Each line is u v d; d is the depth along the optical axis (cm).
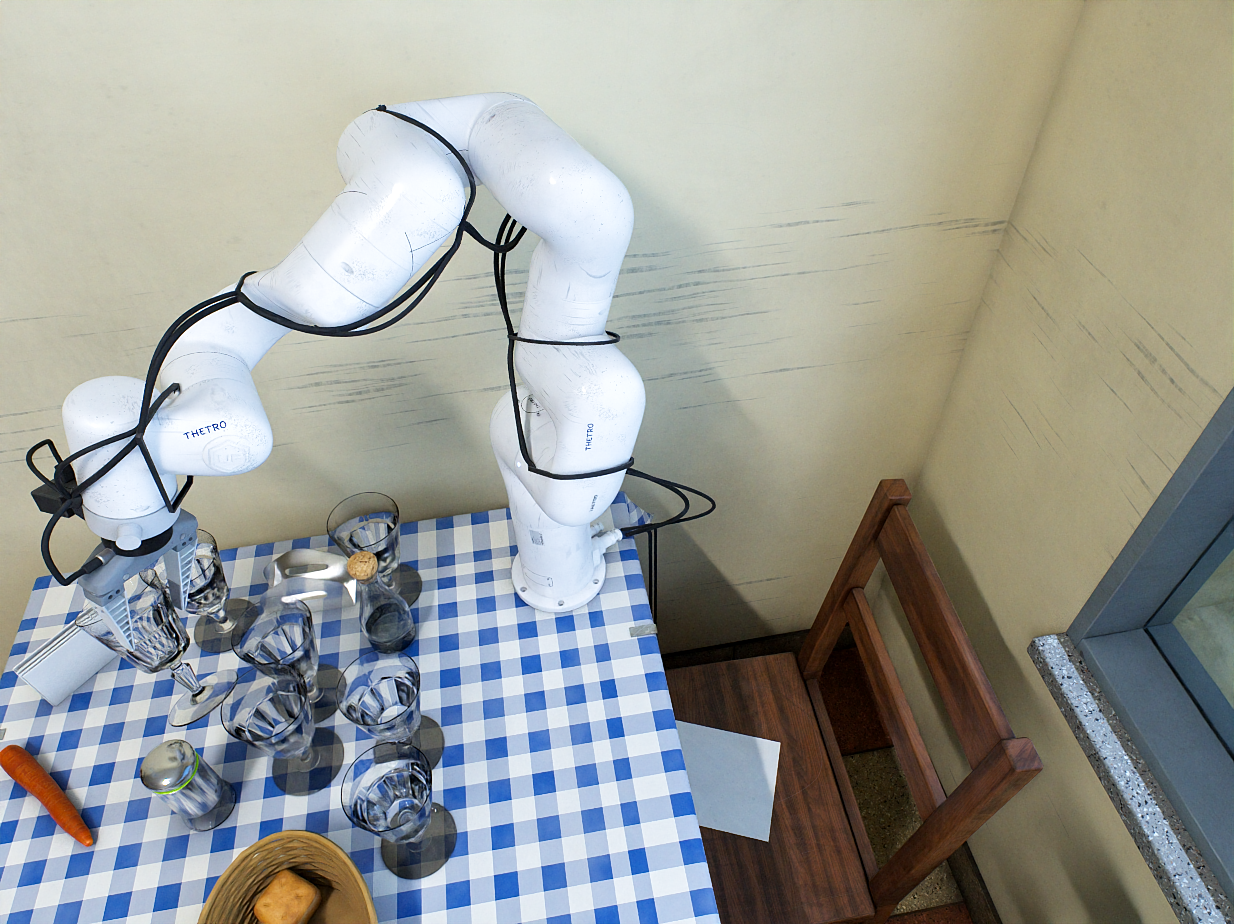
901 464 145.4
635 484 137.0
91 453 67.8
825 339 121.0
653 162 96.4
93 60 79.0
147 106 82.7
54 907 88.5
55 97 80.8
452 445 123.5
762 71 90.8
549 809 93.5
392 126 69.3
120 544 72.5
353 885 83.9
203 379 72.4
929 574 98.6
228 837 92.7
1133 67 86.1
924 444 142.5
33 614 112.8
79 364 102.6
